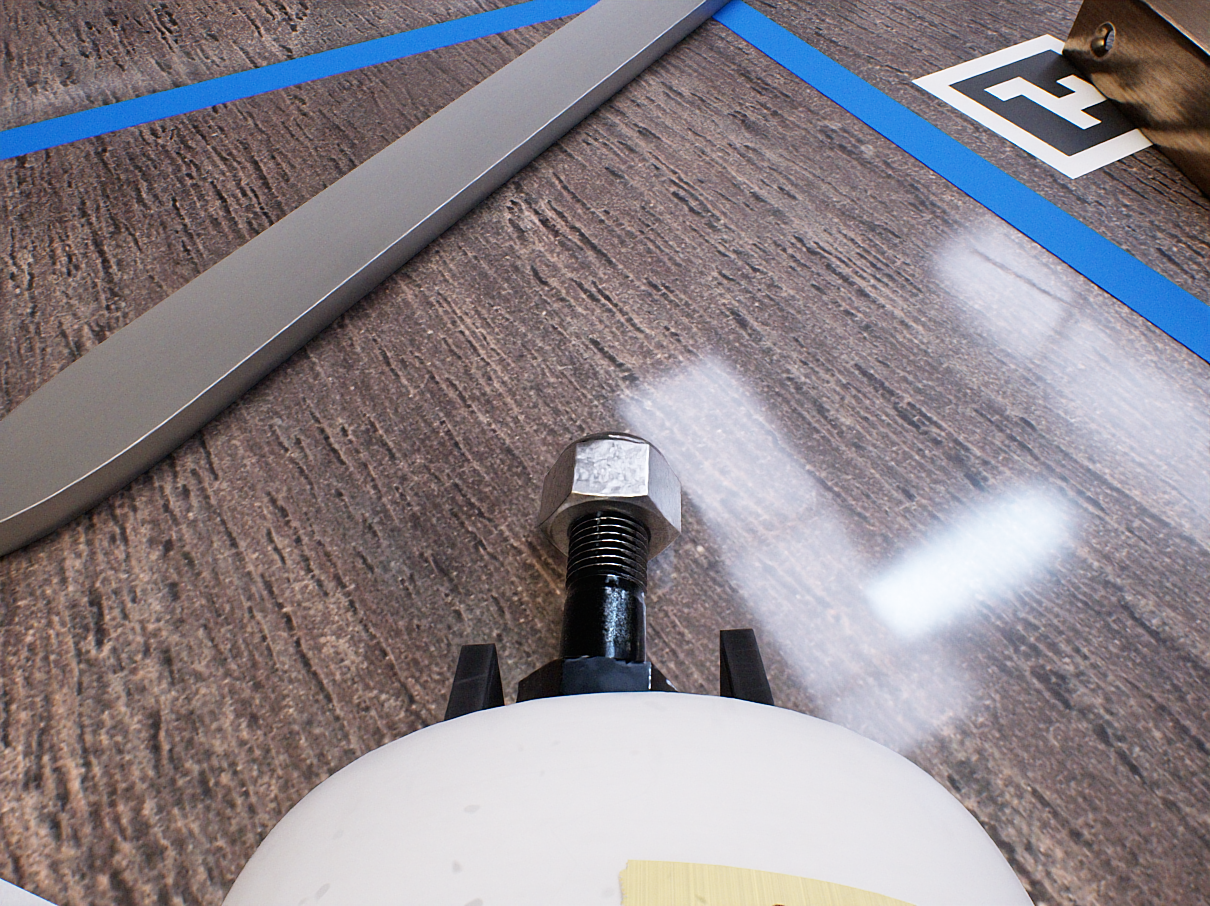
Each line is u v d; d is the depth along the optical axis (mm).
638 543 137
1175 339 189
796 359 185
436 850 58
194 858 121
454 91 261
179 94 260
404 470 166
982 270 205
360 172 210
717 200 224
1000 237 213
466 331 192
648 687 115
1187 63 224
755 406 177
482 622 145
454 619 146
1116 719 134
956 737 132
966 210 220
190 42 283
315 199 203
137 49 280
